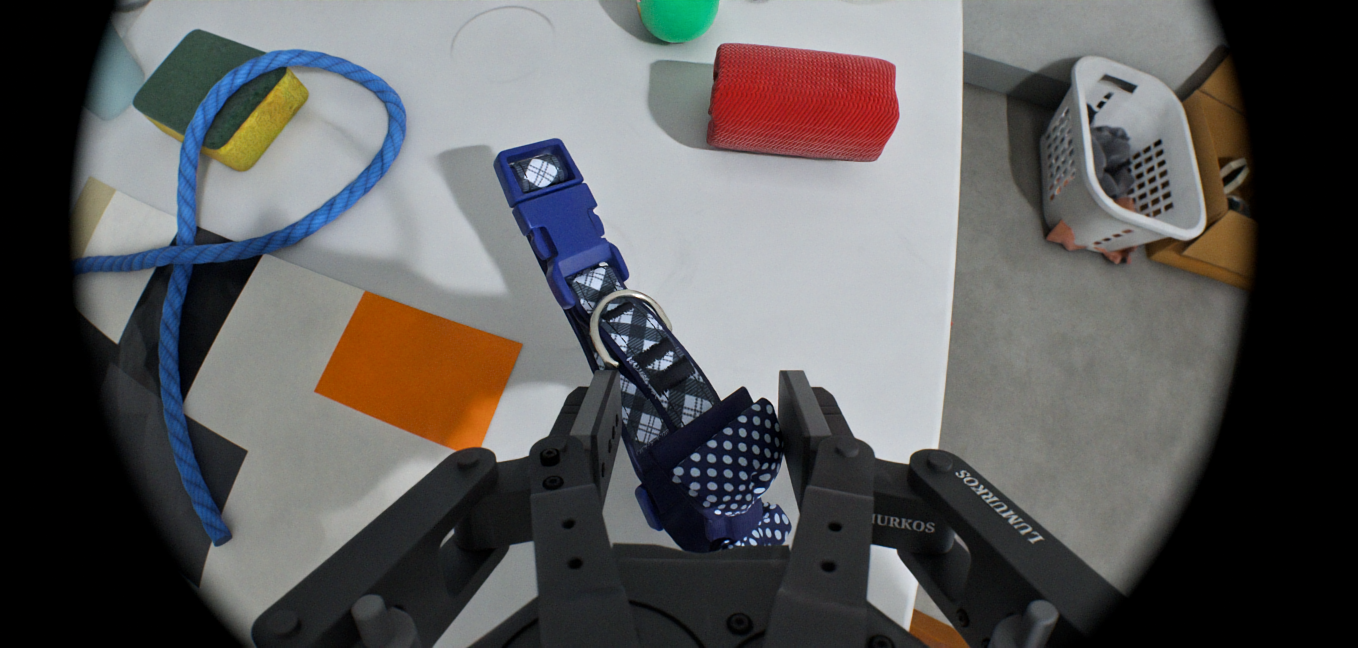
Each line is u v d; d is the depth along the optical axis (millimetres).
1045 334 1158
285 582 188
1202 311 1176
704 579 78
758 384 228
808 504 86
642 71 305
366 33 320
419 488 99
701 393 151
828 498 88
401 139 276
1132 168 1283
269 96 269
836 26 323
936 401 225
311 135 285
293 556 193
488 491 105
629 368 151
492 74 304
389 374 228
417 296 245
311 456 211
